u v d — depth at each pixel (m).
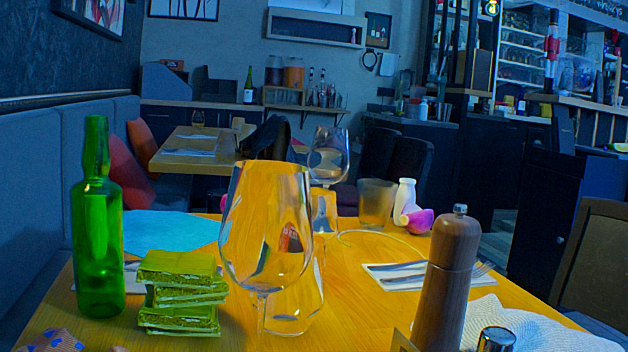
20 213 0.985
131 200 1.769
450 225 0.400
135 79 3.584
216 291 0.469
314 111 4.159
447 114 3.445
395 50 4.210
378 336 0.506
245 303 0.560
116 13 2.466
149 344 0.438
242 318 0.521
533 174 2.416
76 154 1.483
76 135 1.469
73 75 1.870
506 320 0.496
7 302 0.885
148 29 3.684
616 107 2.480
